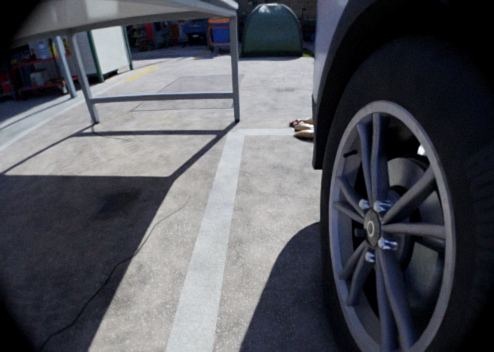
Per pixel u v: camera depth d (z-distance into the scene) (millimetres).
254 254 824
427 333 249
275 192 1113
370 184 467
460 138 205
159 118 2007
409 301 364
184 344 585
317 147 785
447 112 222
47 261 796
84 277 748
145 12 1232
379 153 432
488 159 173
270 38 5053
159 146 1554
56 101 2798
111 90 3039
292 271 764
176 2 468
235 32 1530
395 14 381
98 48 3395
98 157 1456
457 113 208
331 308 590
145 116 2067
